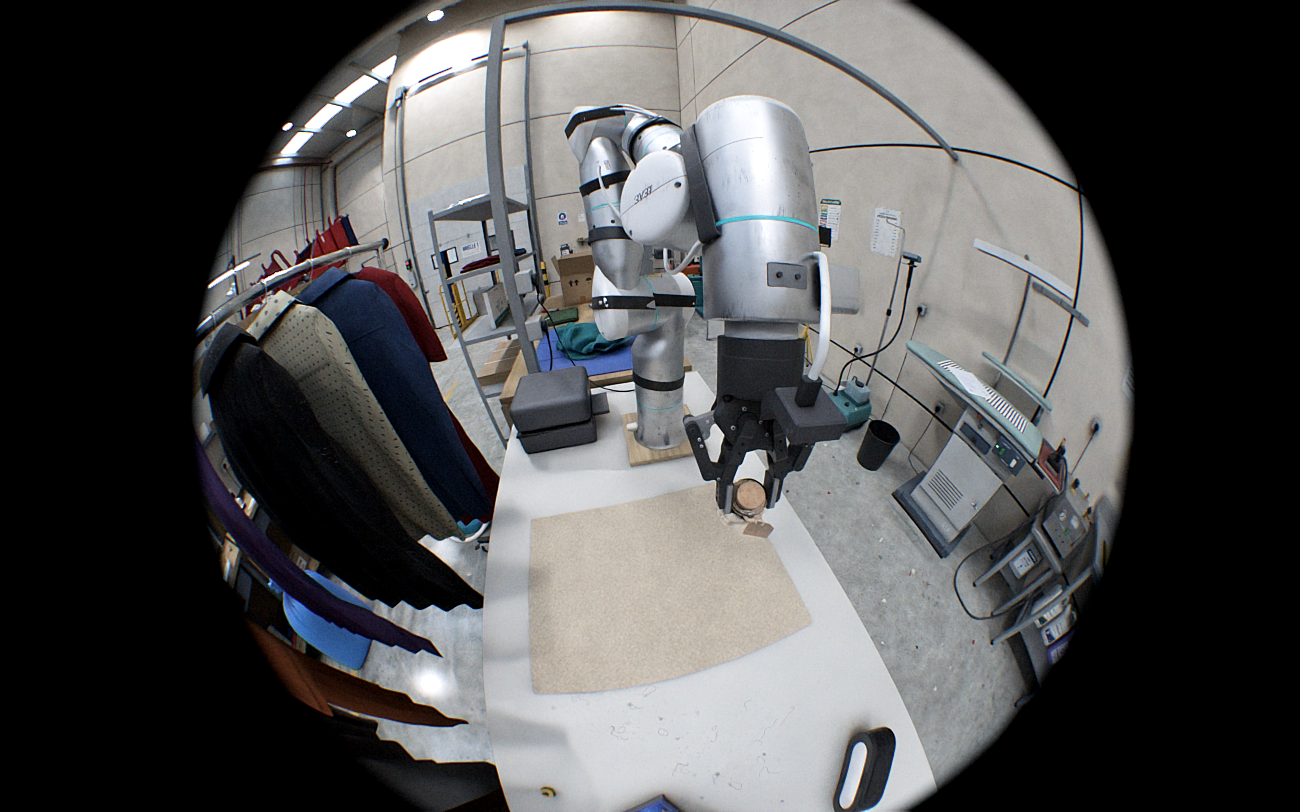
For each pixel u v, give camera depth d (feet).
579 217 16.901
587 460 2.385
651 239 0.763
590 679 0.999
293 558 1.666
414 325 1.637
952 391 3.522
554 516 1.896
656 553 1.670
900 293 5.289
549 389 2.374
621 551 1.684
